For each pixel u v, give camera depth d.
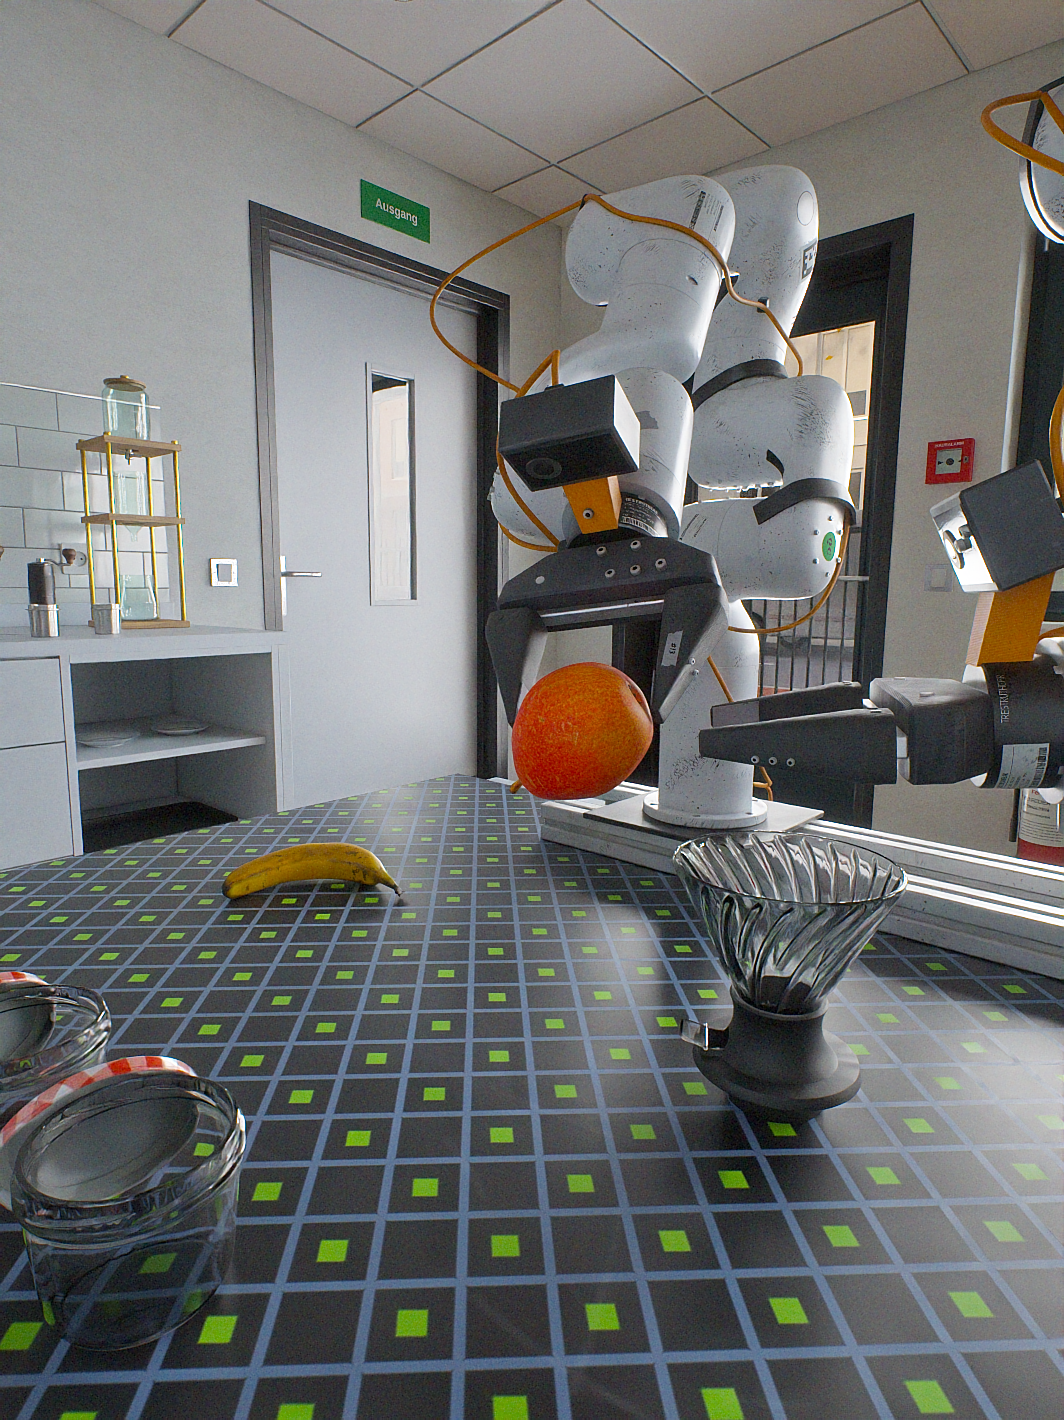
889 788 2.819
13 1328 0.313
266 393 2.632
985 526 0.349
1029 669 0.365
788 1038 0.431
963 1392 0.291
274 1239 0.356
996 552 0.349
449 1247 0.353
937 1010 0.554
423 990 0.577
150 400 2.384
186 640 1.869
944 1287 0.334
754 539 0.745
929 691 0.372
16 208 2.100
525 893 0.761
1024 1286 0.335
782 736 0.354
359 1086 0.466
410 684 3.325
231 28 2.265
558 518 0.618
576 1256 0.349
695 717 0.811
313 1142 0.419
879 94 2.547
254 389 2.607
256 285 2.571
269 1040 0.512
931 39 2.291
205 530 2.540
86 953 0.631
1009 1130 0.432
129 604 2.381
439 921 0.696
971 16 2.197
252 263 2.555
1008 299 2.441
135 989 0.576
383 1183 0.390
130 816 2.181
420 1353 0.304
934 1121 0.439
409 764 3.365
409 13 2.200
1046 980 0.598
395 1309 0.322
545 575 0.505
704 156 2.920
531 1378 0.295
